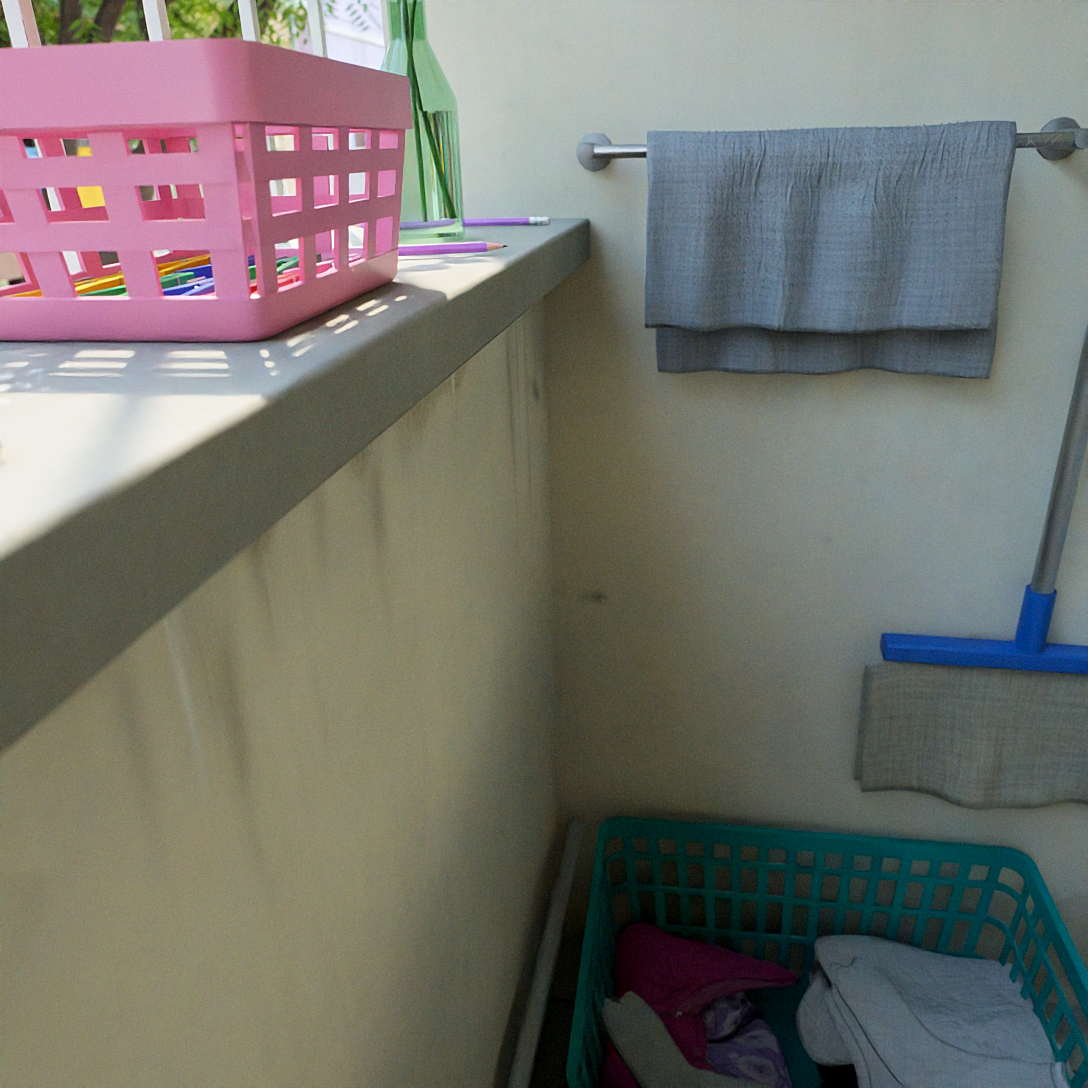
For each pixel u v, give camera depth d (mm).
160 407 256
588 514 1023
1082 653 949
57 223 325
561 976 1250
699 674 1083
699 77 823
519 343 829
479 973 796
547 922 1054
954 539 958
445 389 608
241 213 314
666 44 817
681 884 1165
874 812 1119
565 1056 1140
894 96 802
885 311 807
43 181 317
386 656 520
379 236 486
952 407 903
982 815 1093
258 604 367
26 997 249
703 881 1215
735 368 874
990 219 757
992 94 788
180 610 313
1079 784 1016
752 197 793
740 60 812
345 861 474
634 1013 1040
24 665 175
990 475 924
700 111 835
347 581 458
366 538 480
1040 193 813
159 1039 313
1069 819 1073
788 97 817
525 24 831
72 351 335
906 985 1057
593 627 1083
